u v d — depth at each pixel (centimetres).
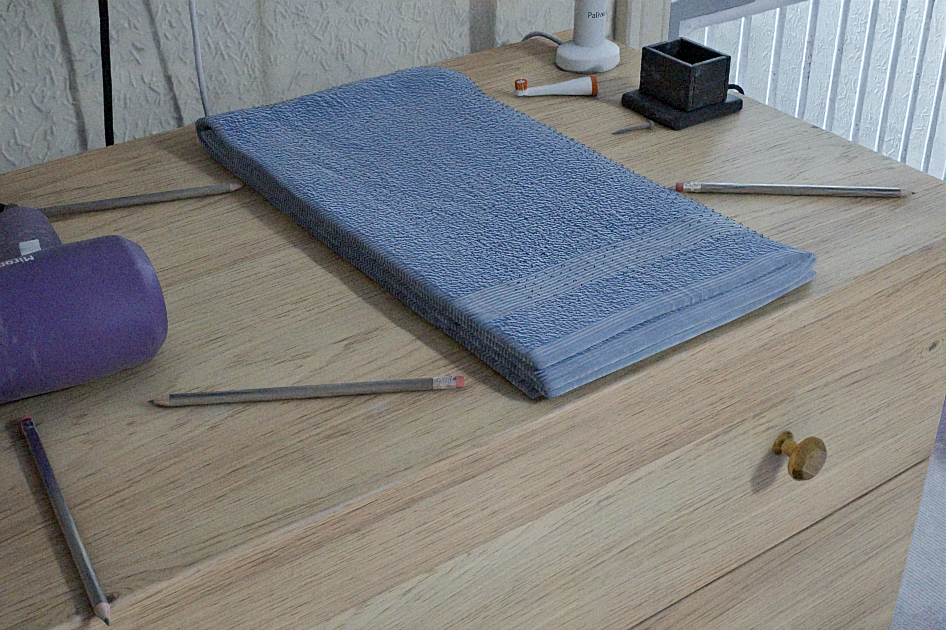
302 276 91.2
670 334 82.5
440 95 113.4
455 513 78.2
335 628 76.1
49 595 64.2
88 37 107.9
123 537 67.9
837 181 104.9
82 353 75.4
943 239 96.8
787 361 93.0
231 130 105.4
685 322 83.2
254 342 83.9
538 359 78.3
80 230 96.7
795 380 94.7
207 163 106.7
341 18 121.9
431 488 74.1
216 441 75.0
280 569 71.4
